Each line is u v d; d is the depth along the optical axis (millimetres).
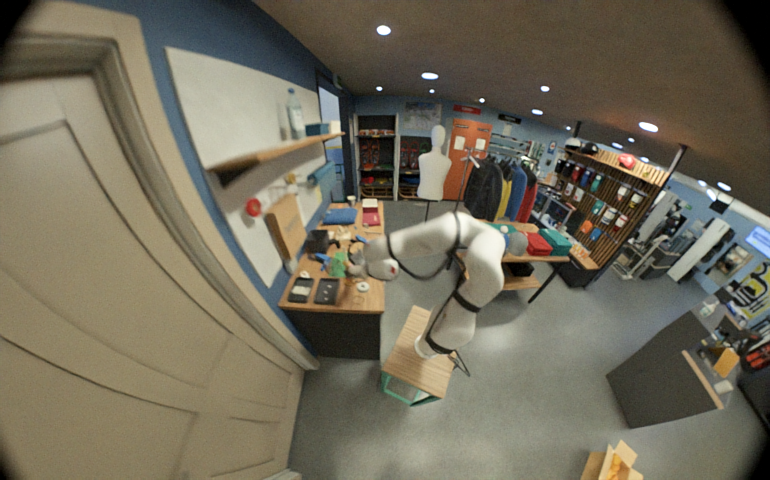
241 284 594
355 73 1554
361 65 1309
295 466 789
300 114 695
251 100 506
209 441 366
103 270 183
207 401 425
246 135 534
